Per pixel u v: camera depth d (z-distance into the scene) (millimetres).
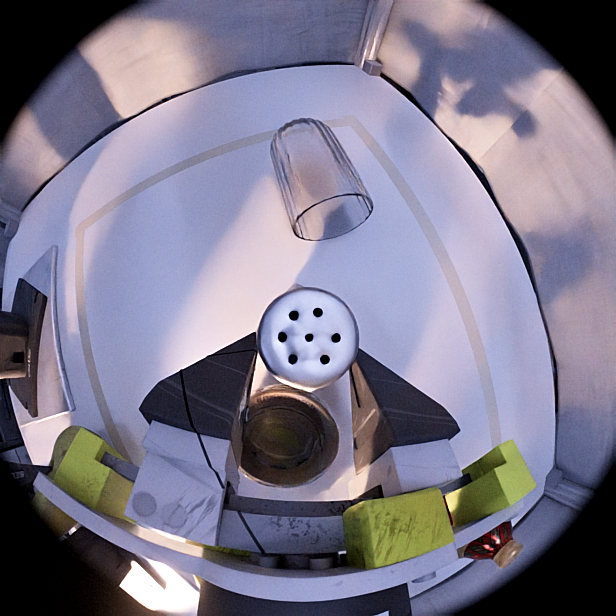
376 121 229
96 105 153
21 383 111
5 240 299
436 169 220
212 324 169
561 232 145
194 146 202
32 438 108
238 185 194
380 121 230
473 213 212
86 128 174
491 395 173
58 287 159
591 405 111
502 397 174
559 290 162
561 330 169
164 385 51
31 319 130
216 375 63
